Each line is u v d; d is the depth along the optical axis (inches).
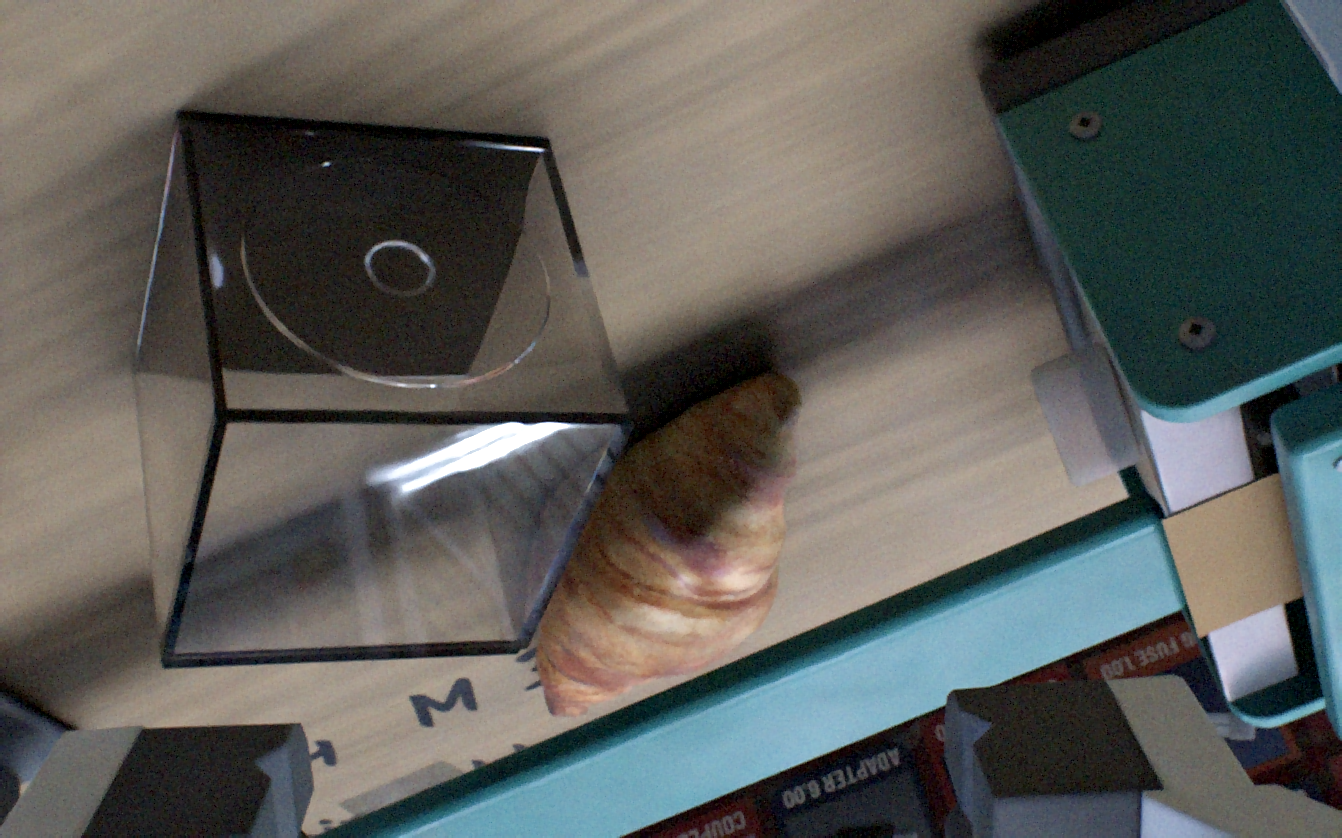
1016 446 20.91
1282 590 16.63
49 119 13.99
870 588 22.59
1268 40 14.65
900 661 16.17
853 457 20.26
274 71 14.16
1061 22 15.85
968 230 17.72
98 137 14.24
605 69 14.98
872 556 22.01
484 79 14.75
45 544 17.96
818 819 73.69
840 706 16.56
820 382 19.03
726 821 75.03
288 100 14.42
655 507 18.45
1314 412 13.20
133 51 13.69
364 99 14.60
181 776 4.33
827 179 16.66
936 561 22.48
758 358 18.46
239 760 4.40
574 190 15.97
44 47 13.47
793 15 15.03
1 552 17.89
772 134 16.04
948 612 15.74
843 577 22.23
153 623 19.43
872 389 19.36
